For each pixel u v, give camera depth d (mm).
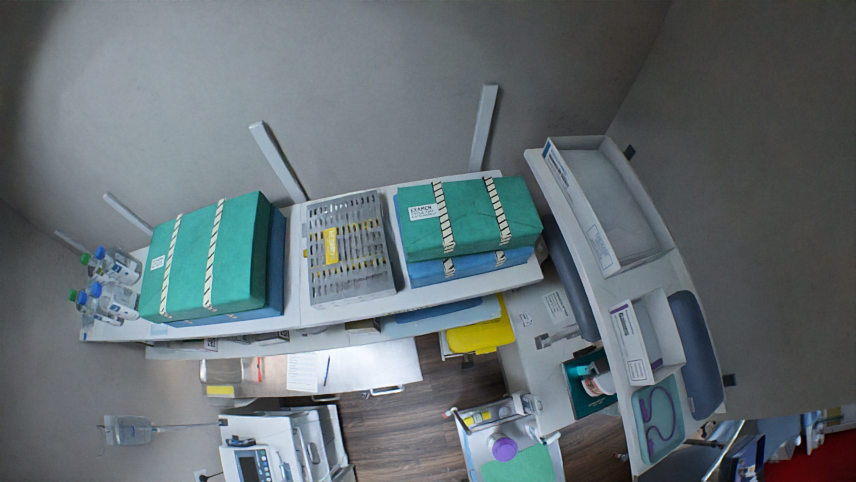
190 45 207
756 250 223
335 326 755
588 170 476
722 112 236
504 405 1460
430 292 467
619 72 386
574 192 440
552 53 353
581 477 1408
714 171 287
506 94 426
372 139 466
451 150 533
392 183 588
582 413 533
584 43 333
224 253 375
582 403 544
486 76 387
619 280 401
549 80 404
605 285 397
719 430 956
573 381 572
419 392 1773
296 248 502
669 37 274
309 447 1188
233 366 997
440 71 368
